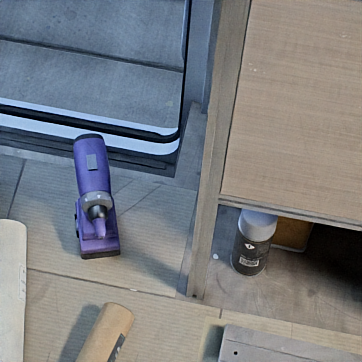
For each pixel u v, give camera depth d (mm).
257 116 1201
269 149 1262
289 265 1792
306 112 1173
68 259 1778
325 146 1230
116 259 1782
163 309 1737
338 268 1793
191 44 1818
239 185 1360
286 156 1269
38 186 1851
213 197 1406
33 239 1796
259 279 1776
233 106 1208
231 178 1348
